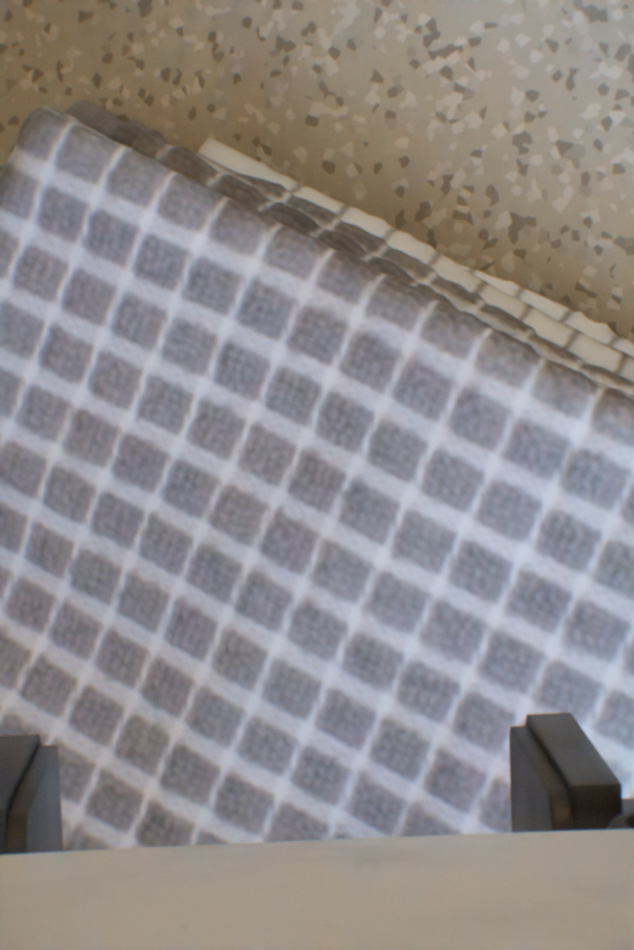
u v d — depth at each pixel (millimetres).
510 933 147
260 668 391
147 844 399
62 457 406
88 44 463
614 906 155
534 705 374
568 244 434
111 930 151
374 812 387
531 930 148
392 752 384
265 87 451
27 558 412
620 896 158
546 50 432
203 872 170
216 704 394
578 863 170
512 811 260
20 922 156
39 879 171
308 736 389
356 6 443
